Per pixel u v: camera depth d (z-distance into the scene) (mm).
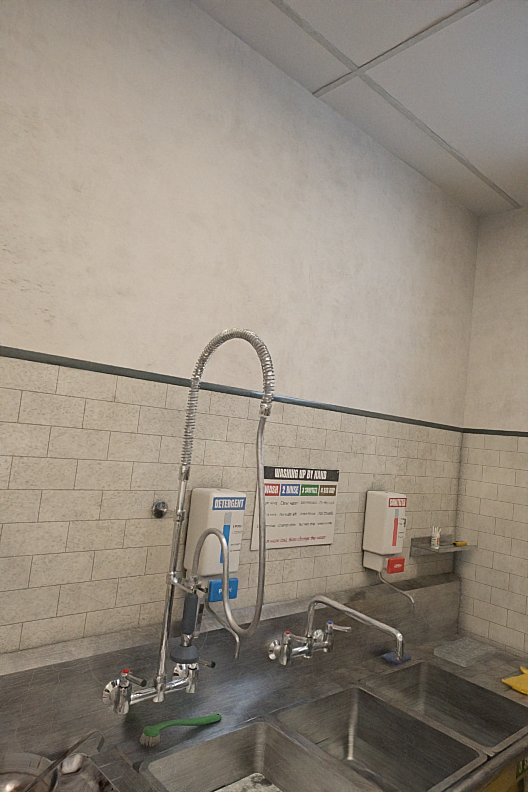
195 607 1327
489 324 2600
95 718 1329
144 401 1462
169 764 1344
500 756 1484
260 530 1176
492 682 2001
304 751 1429
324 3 1507
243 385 1695
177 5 1520
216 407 1625
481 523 2505
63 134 1310
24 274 1252
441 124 1991
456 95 1827
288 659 1675
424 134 2062
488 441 2530
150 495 1478
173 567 1402
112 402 1400
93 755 1327
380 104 1911
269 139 1757
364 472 2115
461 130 2015
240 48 1672
